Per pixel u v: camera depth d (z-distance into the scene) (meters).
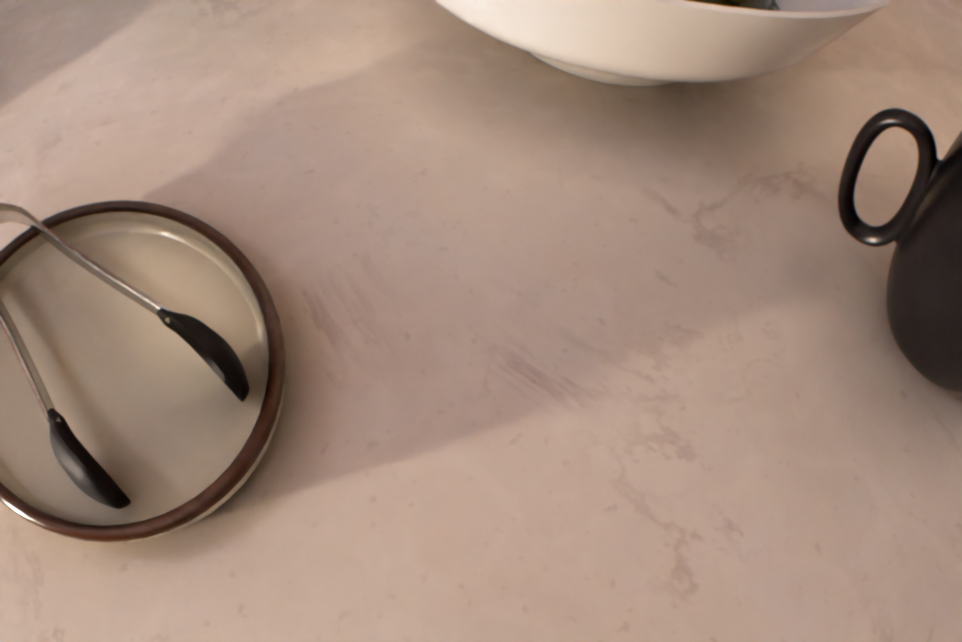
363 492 0.244
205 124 0.278
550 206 0.250
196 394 0.249
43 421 0.257
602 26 0.178
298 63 0.277
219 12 0.291
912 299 0.192
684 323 0.237
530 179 0.253
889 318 0.220
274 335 0.236
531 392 0.241
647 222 0.244
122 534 0.233
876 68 0.242
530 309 0.245
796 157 0.240
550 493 0.236
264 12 0.287
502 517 0.237
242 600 0.244
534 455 0.238
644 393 0.236
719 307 0.236
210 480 0.244
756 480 0.227
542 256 0.247
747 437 0.229
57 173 0.286
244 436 0.245
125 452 0.250
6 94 0.304
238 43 0.285
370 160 0.263
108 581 0.252
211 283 0.255
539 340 0.243
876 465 0.222
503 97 0.260
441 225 0.254
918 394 0.222
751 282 0.236
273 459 0.250
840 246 0.233
